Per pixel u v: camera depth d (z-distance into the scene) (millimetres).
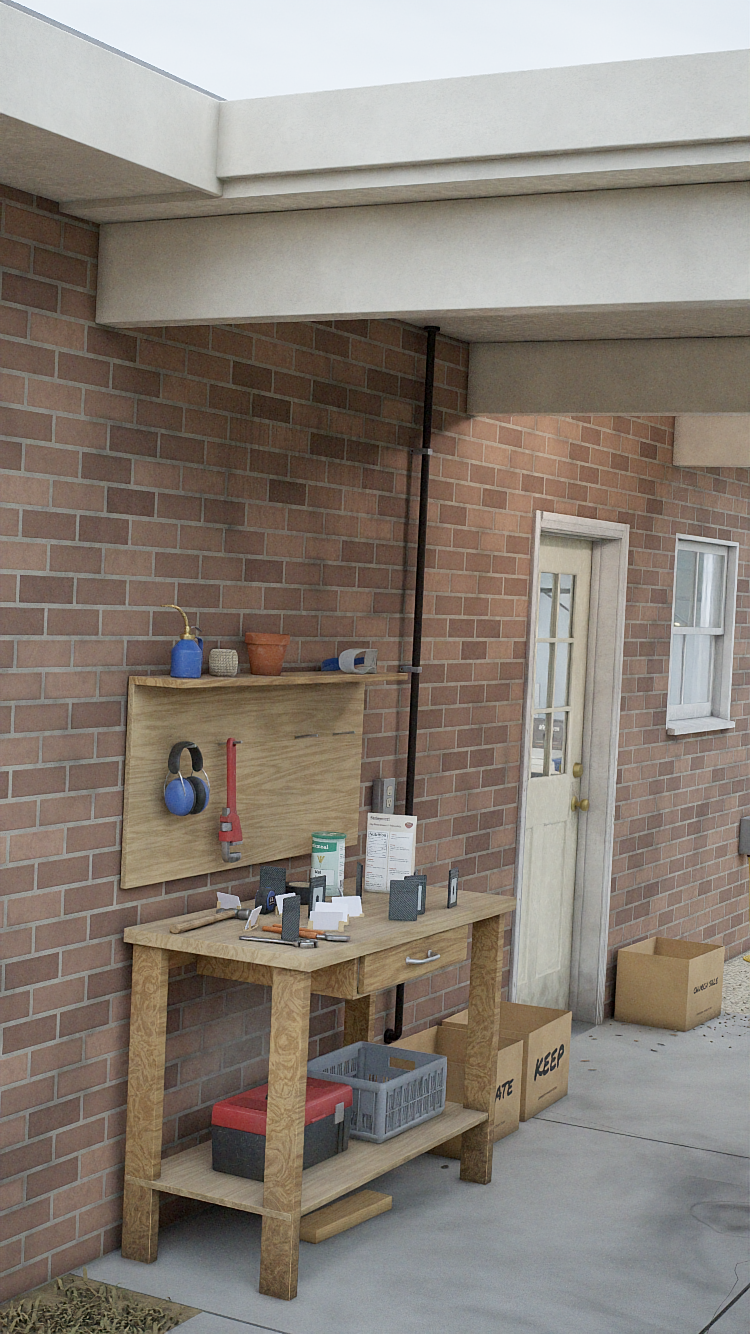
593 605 7644
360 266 4137
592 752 7666
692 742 8543
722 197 3733
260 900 5008
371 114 3908
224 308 4312
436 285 4047
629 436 7623
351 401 5607
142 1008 4716
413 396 5953
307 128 3984
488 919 5483
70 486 4452
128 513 4662
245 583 5154
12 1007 4377
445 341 6126
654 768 8120
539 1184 5530
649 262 3810
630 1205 5370
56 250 4350
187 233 4360
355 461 5651
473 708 6481
